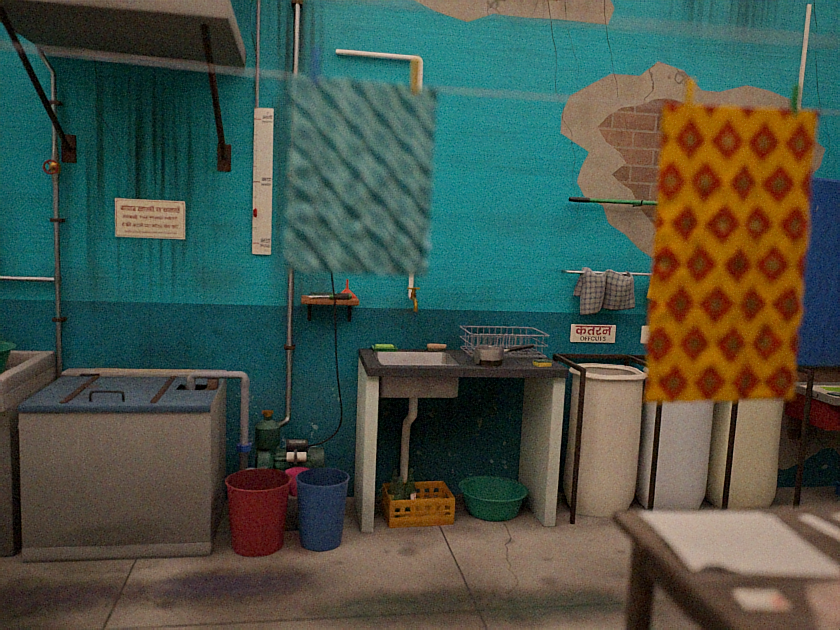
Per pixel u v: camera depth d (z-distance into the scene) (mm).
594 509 3438
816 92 3700
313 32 3245
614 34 3480
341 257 1452
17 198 3129
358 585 2702
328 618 2474
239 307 3351
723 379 1639
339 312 3433
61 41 2855
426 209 1476
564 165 3525
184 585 2645
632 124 3555
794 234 1609
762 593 1272
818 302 3804
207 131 3225
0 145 3090
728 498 3477
